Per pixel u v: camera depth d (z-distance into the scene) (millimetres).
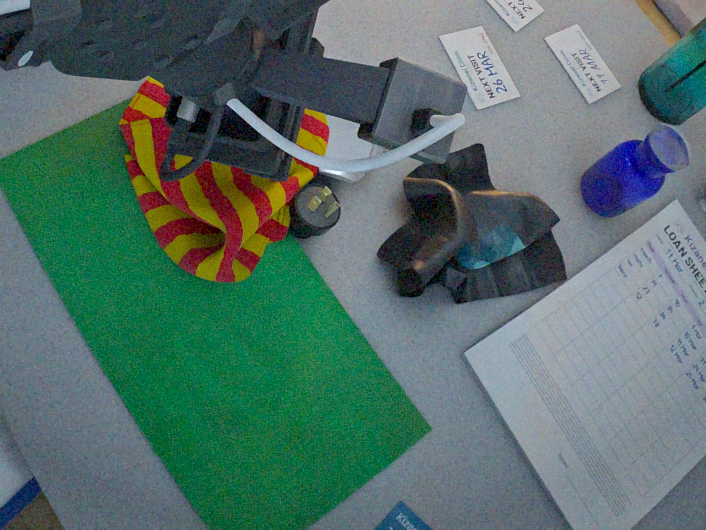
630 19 851
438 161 366
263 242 573
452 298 600
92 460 454
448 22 767
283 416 508
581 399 570
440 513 496
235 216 530
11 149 563
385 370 548
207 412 495
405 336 571
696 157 763
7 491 468
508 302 611
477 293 603
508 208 629
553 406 560
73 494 437
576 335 602
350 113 367
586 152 724
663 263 667
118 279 531
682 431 573
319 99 376
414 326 578
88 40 269
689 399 592
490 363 569
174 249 541
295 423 507
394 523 483
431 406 543
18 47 251
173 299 535
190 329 526
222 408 499
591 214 685
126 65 300
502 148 699
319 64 384
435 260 541
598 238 672
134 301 525
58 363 486
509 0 807
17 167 554
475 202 632
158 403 489
